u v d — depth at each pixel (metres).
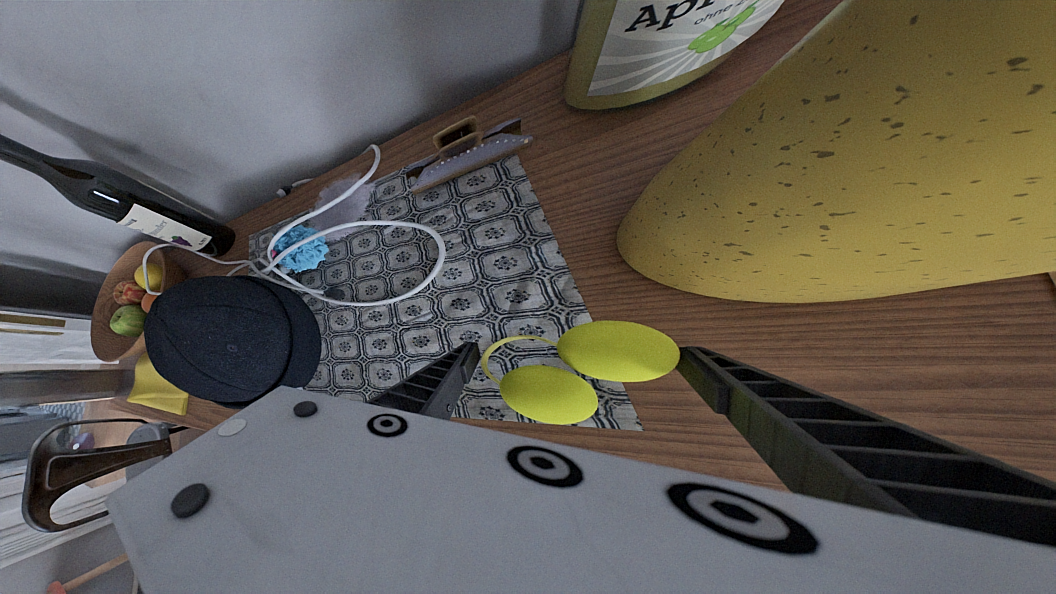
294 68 0.244
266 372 0.234
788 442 0.052
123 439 2.203
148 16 0.207
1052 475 0.091
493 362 0.190
